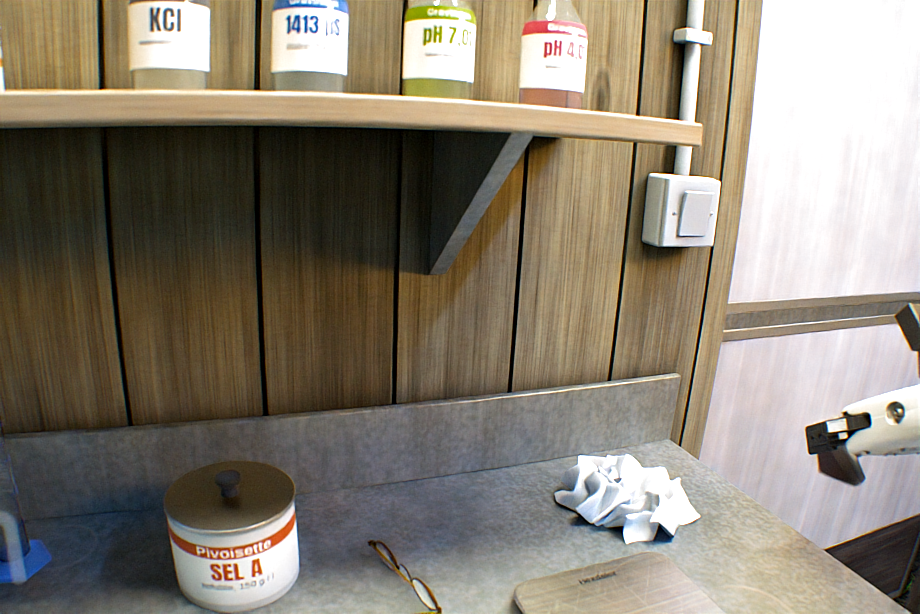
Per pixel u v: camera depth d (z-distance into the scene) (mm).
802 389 1188
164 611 499
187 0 414
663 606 516
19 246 550
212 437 646
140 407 634
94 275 583
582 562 604
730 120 790
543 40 519
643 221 782
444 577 576
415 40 488
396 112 408
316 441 689
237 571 496
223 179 602
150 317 613
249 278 639
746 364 1106
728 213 830
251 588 506
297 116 387
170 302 617
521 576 581
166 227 596
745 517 681
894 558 1553
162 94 356
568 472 719
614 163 747
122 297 598
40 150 534
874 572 1532
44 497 598
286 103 383
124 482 625
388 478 733
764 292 1073
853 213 1107
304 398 695
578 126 456
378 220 669
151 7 405
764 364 1125
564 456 815
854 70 1014
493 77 667
